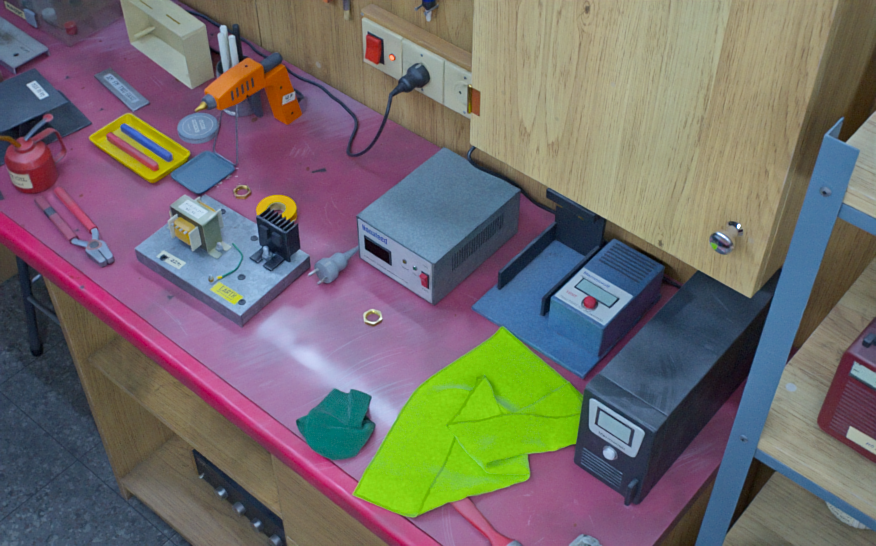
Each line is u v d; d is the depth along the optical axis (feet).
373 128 6.568
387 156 6.408
